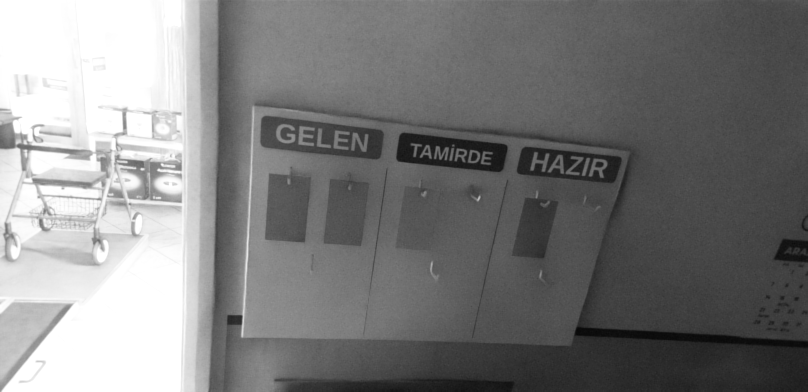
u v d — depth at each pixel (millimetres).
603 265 1047
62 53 9087
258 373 995
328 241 874
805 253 1121
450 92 862
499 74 866
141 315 3135
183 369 951
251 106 814
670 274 1084
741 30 915
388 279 953
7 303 2892
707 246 1074
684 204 1027
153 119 4535
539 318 1048
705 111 960
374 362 1034
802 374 1254
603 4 856
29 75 9126
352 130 839
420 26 816
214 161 821
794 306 1170
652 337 1138
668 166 989
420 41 824
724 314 1148
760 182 1038
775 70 955
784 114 991
